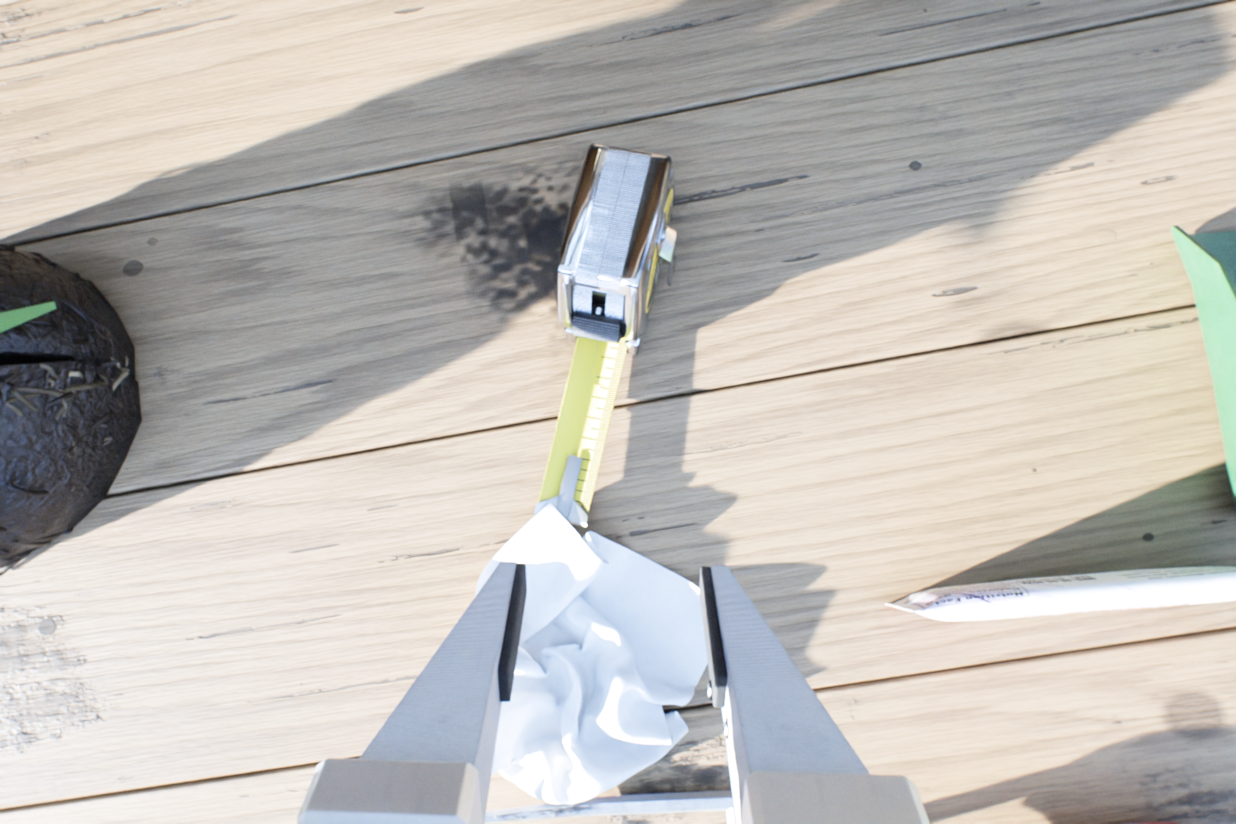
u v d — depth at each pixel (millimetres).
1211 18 411
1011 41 421
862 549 392
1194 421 385
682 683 390
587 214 351
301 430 429
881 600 388
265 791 405
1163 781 366
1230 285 347
